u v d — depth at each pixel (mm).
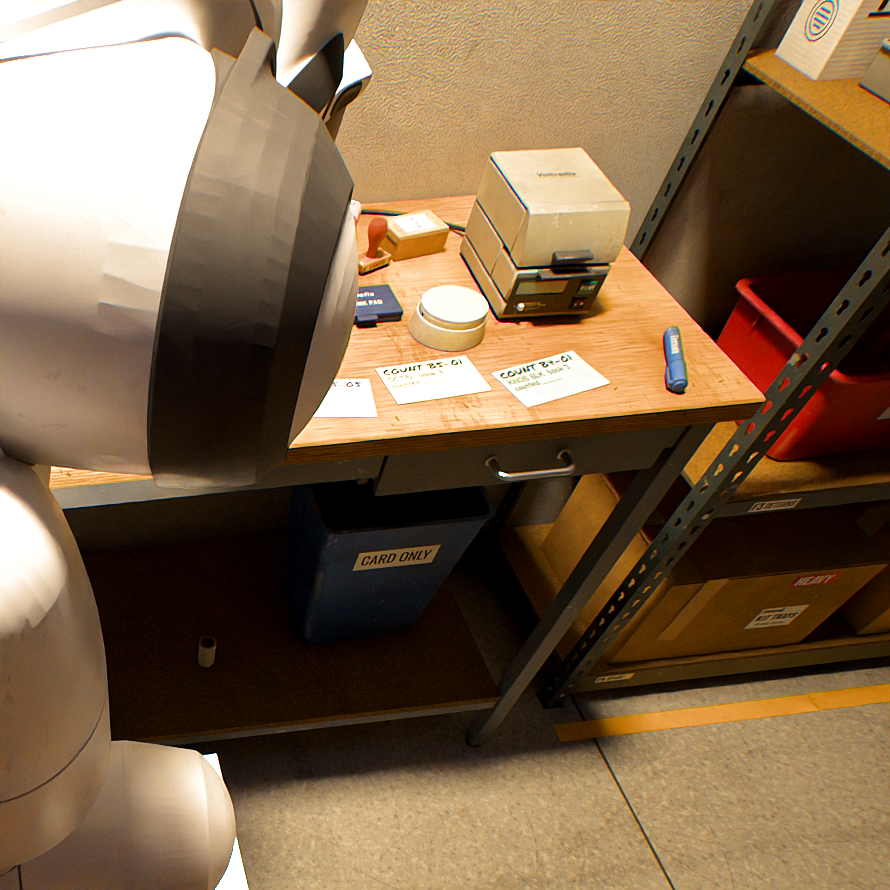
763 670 1855
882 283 993
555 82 1178
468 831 1646
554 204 1000
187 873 450
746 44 1131
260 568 1793
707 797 1678
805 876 1579
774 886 1569
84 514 1772
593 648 1622
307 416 232
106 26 220
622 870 1593
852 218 1414
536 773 1717
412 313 1109
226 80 200
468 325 1034
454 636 1675
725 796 1678
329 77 497
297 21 469
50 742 279
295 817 1671
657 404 989
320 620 1590
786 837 1625
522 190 1021
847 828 1633
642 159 1285
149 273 194
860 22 1047
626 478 1670
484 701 1597
